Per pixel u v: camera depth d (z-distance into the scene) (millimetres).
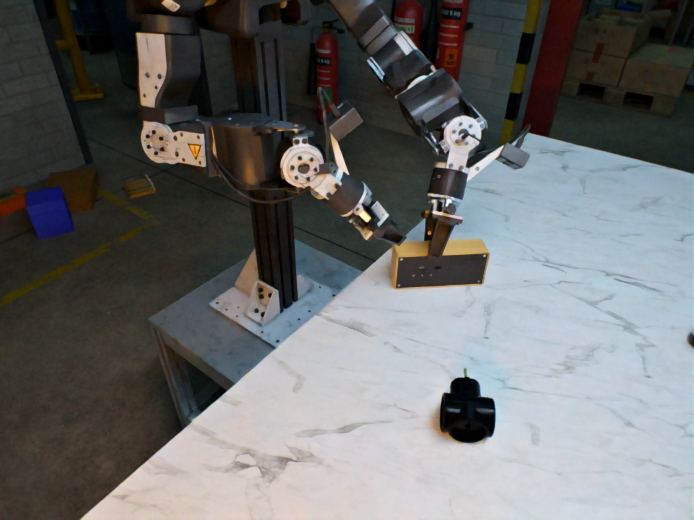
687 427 603
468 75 2746
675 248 910
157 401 1506
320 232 2260
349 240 2211
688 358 693
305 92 3497
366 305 776
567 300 790
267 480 544
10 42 2282
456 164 745
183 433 590
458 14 2479
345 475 550
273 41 805
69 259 2077
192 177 2679
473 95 2785
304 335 722
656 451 577
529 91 2776
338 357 689
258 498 528
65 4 3341
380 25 854
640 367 679
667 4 4140
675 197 1064
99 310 1828
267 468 555
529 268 857
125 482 540
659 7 4172
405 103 795
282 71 846
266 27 781
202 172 687
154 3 628
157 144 711
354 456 568
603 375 668
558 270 853
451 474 552
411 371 670
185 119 723
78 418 1454
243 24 714
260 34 776
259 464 559
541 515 516
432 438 588
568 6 2501
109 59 4519
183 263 2063
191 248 2149
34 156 2551
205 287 1209
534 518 513
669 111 3454
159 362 1630
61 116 2590
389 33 868
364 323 744
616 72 3534
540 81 2754
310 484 541
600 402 632
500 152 759
